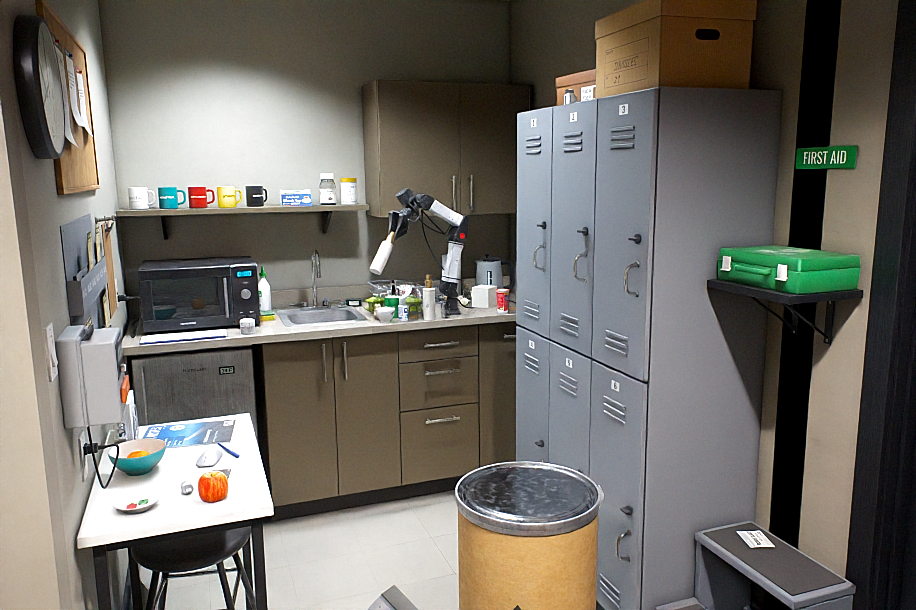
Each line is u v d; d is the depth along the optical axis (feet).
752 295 6.482
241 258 11.172
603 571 8.017
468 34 12.420
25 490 4.706
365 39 11.830
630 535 7.443
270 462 10.470
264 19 11.247
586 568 6.586
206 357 9.964
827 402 6.810
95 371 5.447
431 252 11.574
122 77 10.699
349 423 10.796
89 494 6.382
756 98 6.938
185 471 6.676
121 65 10.670
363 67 11.891
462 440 11.509
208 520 5.812
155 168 11.048
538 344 9.137
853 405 6.543
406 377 10.998
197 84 11.064
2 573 4.740
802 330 7.025
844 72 6.389
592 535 6.625
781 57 7.035
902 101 5.838
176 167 11.148
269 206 11.204
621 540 7.615
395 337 10.831
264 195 11.669
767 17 7.167
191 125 11.126
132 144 10.886
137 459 6.445
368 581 9.258
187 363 9.890
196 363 9.931
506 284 13.390
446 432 11.386
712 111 6.787
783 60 7.015
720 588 7.643
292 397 10.428
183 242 11.357
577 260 8.057
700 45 6.858
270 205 11.547
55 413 5.183
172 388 9.874
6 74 4.519
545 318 8.901
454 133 11.524
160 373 9.788
